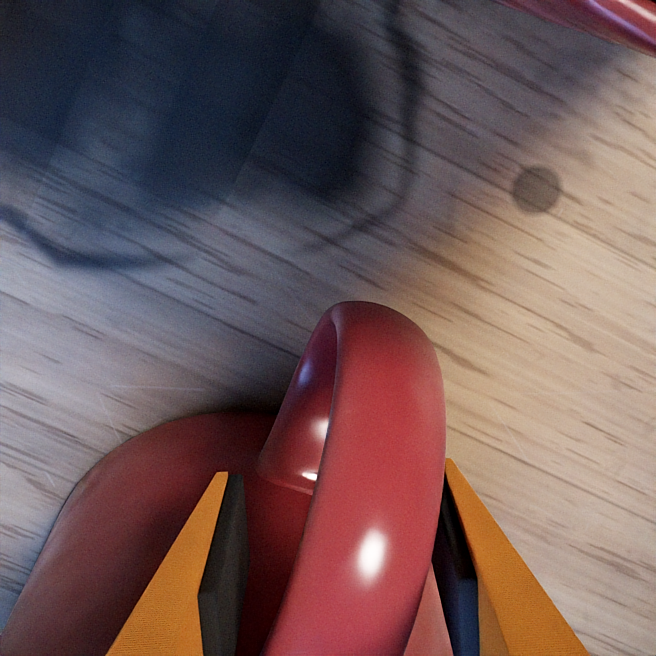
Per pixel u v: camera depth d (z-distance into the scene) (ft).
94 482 0.566
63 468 0.608
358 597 0.317
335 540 0.321
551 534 0.626
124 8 0.501
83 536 0.500
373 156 0.532
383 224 0.547
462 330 0.571
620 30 0.200
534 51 0.510
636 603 0.647
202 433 0.563
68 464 0.607
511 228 0.547
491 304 0.565
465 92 0.518
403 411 0.355
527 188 0.538
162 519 0.481
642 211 0.543
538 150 0.530
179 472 0.524
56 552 0.509
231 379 0.584
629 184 0.537
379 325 0.406
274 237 0.550
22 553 0.633
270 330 0.572
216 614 0.313
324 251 0.553
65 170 0.535
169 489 0.509
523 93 0.518
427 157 0.532
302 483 0.514
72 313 0.568
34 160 0.531
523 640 0.262
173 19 0.503
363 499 0.327
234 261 0.555
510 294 0.563
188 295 0.563
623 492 0.614
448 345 0.575
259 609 0.416
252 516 0.481
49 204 0.543
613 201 0.541
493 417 0.593
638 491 0.613
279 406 0.591
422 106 0.521
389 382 0.365
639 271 0.557
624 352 0.576
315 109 0.520
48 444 0.602
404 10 0.502
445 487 0.385
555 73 0.514
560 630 0.266
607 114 0.523
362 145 0.528
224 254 0.554
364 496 0.328
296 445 0.520
